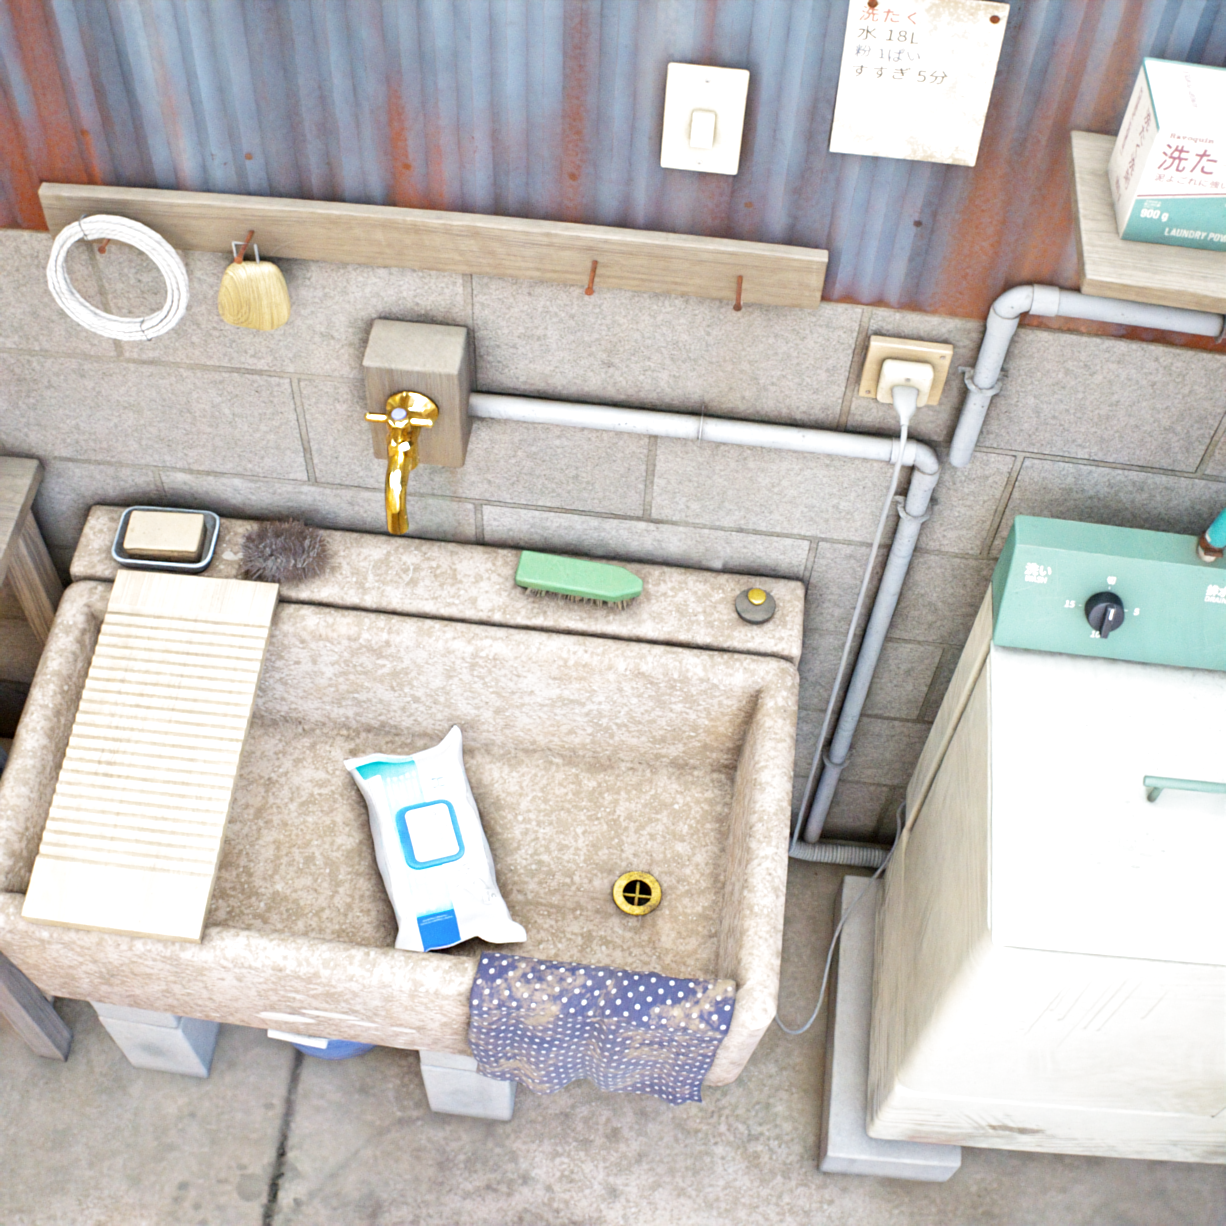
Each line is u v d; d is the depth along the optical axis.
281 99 1.485
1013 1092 1.991
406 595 1.989
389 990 1.743
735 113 1.426
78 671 1.949
